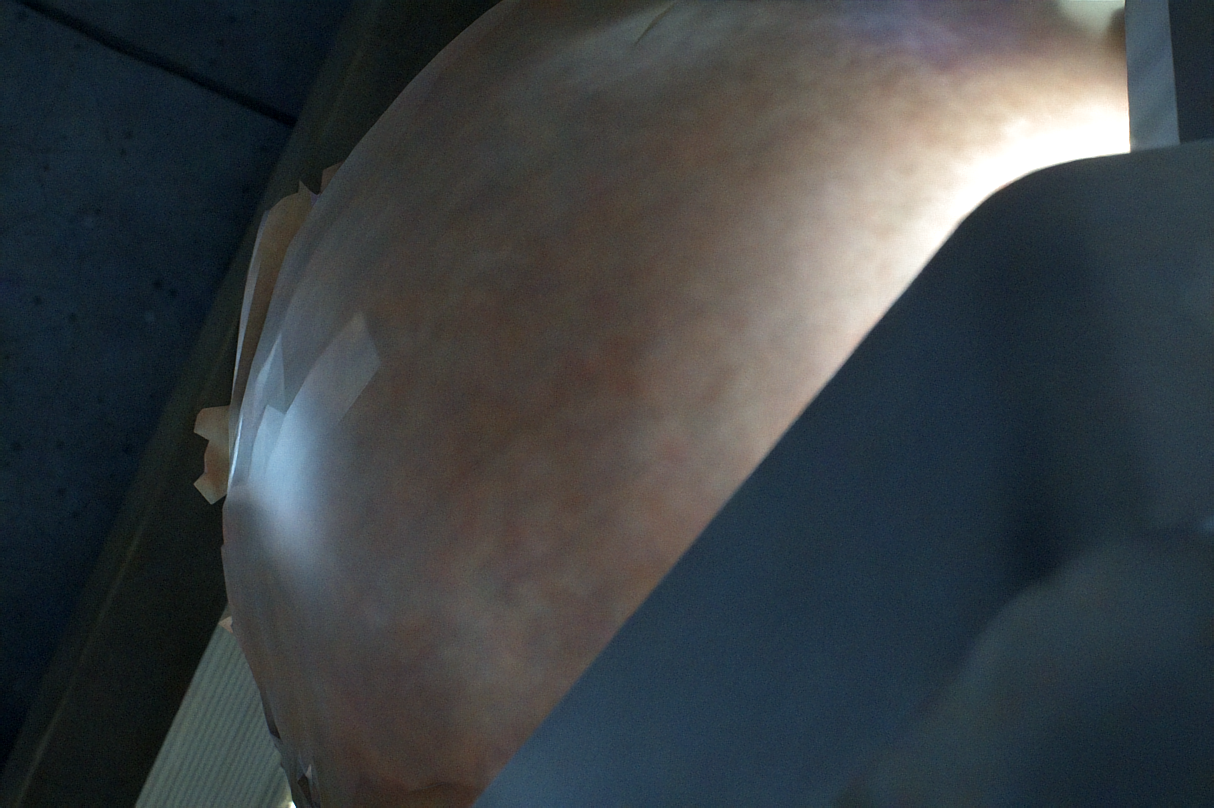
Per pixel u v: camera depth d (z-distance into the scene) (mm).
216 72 1199
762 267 136
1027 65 141
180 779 410
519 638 138
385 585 143
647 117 143
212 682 420
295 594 150
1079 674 67
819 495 85
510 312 141
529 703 138
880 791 70
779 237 137
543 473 137
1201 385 73
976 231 86
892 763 70
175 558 823
